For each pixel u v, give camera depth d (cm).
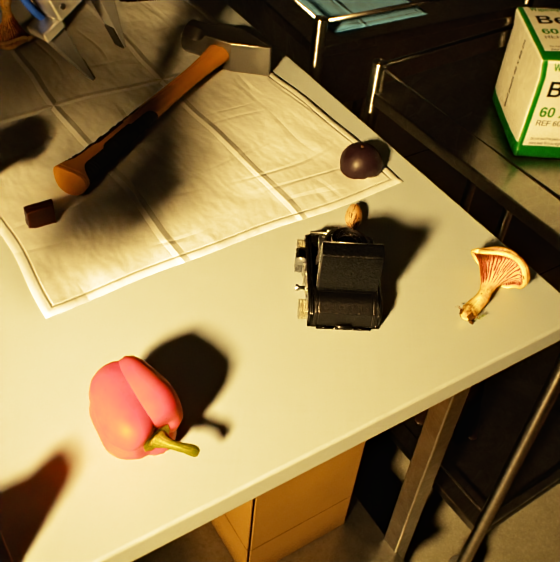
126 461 68.4
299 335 80.3
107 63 114.9
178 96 106.0
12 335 77.4
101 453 68.8
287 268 87.2
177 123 105.4
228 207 93.8
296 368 77.2
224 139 103.6
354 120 109.3
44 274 83.6
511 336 82.4
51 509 64.7
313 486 118.5
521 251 224.0
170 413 65.0
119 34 91.8
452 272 88.8
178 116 106.6
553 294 87.5
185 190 95.4
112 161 96.3
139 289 83.2
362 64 132.9
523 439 113.5
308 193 96.8
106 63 114.9
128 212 91.7
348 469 121.6
